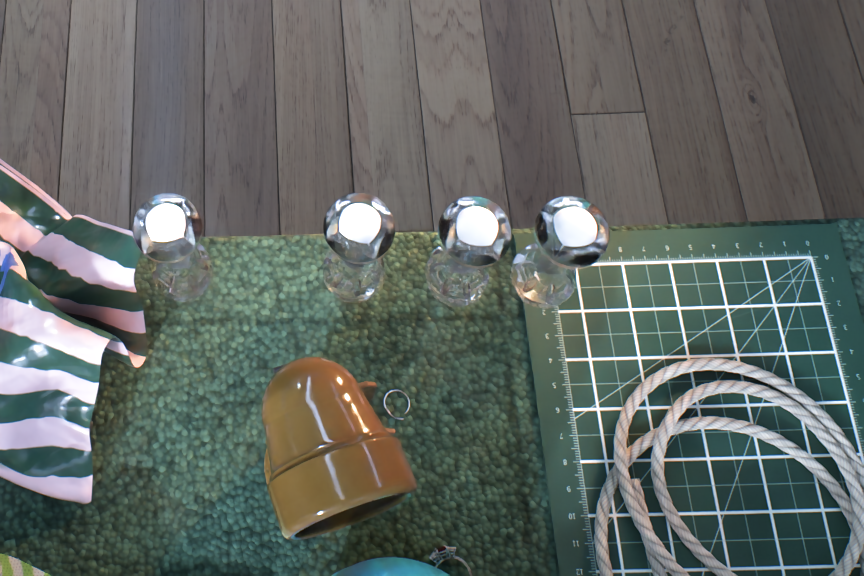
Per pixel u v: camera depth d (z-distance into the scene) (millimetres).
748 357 570
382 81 1299
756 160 1207
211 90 1315
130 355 590
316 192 1240
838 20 1280
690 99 1250
